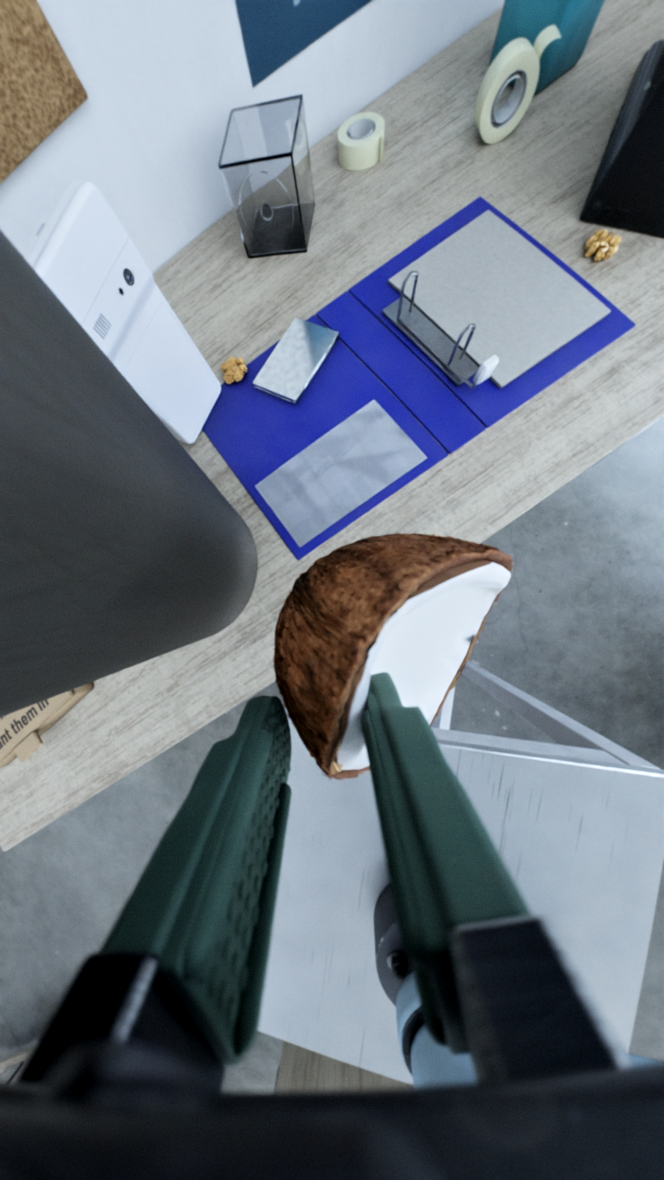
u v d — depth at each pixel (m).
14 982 1.351
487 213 0.246
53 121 0.196
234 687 0.272
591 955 0.271
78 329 0.066
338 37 0.234
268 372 0.272
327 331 0.264
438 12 0.248
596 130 0.238
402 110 0.274
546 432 0.235
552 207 0.242
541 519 1.039
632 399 0.224
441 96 0.267
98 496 0.066
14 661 0.063
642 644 0.956
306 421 0.270
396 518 0.254
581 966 0.271
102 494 0.067
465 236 0.249
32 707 0.277
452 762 0.308
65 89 0.187
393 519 0.254
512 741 0.334
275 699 0.098
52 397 0.051
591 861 0.277
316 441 0.268
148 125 0.226
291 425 0.273
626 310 0.227
